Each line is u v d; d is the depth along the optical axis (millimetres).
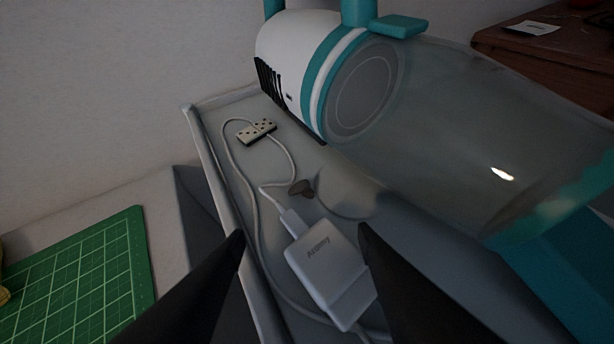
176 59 243
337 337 108
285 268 133
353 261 111
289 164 195
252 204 165
